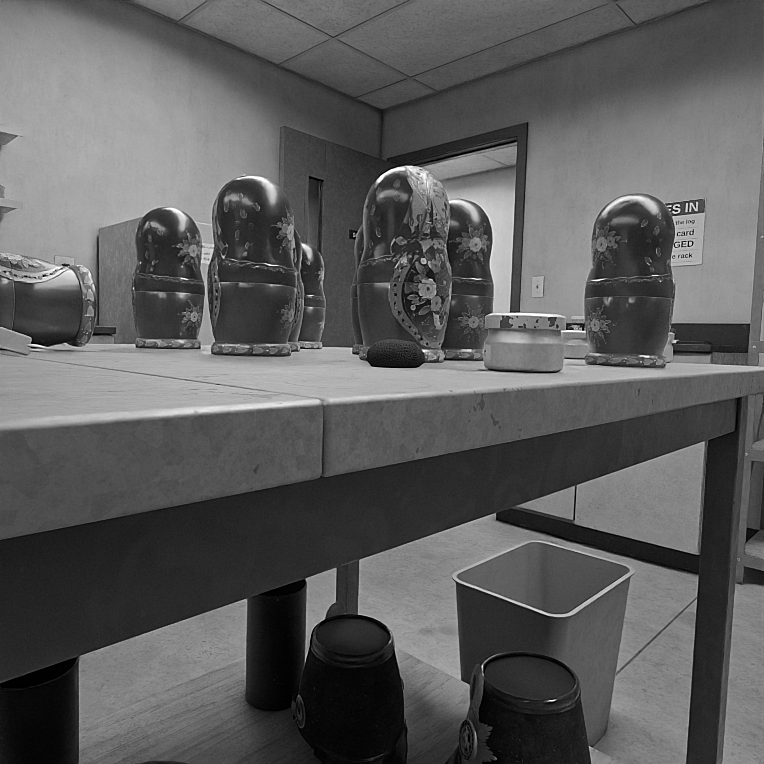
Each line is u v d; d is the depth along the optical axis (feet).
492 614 3.934
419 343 1.931
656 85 9.319
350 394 0.780
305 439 0.694
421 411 0.844
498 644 3.923
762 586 7.318
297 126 11.722
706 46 8.818
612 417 1.331
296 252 2.829
